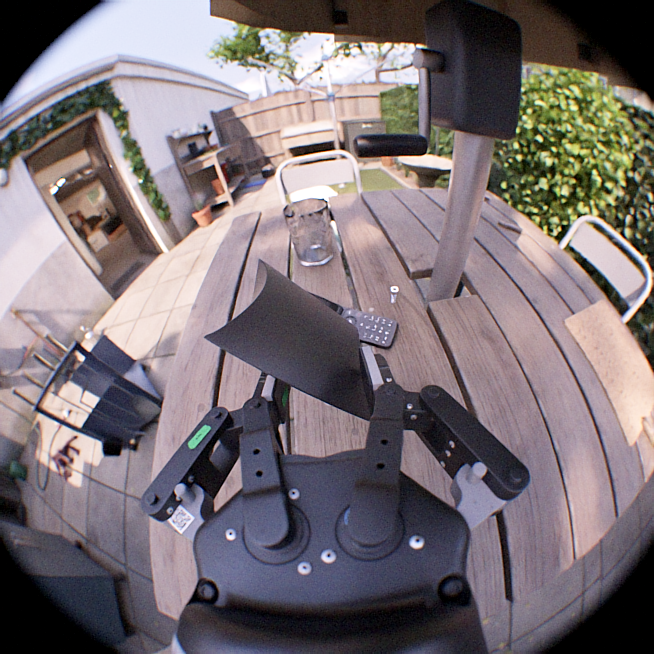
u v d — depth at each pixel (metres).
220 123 3.033
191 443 0.074
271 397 0.102
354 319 0.280
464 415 0.072
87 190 4.614
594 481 0.093
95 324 1.660
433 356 0.241
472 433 0.064
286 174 0.900
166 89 1.443
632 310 0.281
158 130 1.583
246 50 3.399
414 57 0.094
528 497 0.121
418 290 1.305
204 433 0.079
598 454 0.109
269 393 0.102
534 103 0.417
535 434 0.158
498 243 0.364
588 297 0.247
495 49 0.054
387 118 2.998
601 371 0.164
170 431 0.218
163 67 1.131
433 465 0.170
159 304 1.622
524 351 0.220
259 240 0.464
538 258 0.325
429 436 0.087
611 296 0.599
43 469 0.633
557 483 0.116
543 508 0.107
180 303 1.569
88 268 1.511
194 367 0.275
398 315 0.284
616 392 0.137
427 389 0.089
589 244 0.439
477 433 0.063
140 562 0.442
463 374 0.221
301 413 0.222
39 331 1.026
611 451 0.101
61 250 1.096
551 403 0.171
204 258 1.956
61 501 0.521
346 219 0.470
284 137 3.067
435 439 0.085
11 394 0.673
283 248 0.424
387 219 0.451
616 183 0.355
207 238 2.259
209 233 2.345
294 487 0.058
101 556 0.379
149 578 0.395
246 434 0.073
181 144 2.119
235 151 2.850
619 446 0.097
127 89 0.857
